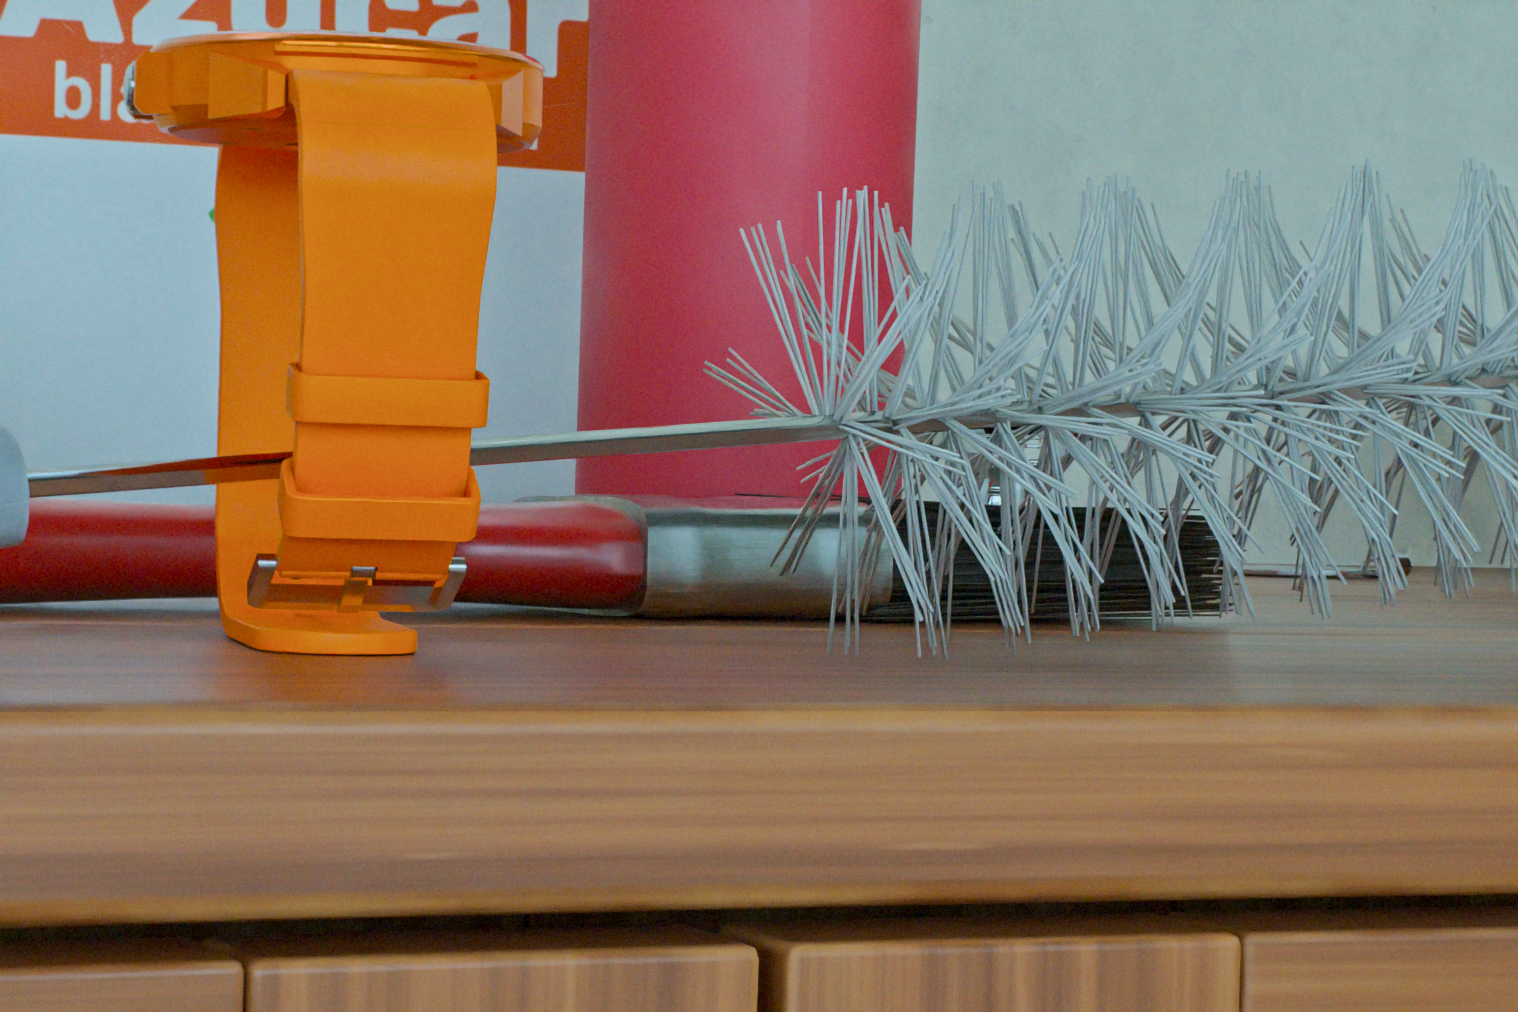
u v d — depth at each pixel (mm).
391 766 354
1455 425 493
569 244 696
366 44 409
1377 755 397
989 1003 377
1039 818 381
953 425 455
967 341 470
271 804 349
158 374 666
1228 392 473
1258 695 404
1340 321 495
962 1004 376
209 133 425
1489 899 916
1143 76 883
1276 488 469
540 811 360
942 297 451
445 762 356
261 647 426
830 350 471
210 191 667
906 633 512
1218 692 407
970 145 866
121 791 344
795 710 371
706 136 600
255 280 463
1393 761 397
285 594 420
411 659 420
